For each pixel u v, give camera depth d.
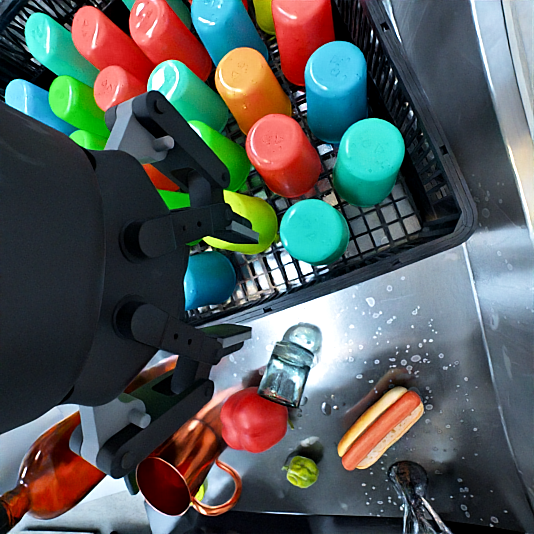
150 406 0.098
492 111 0.171
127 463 0.076
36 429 0.514
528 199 0.166
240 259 0.344
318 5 0.203
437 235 0.210
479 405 0.273
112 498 1.773
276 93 0.255
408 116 0.221
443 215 0.217
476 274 0.259
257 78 0.223
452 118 0.222
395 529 0.320
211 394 0.121
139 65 0.320
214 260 0.313
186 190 0.134
